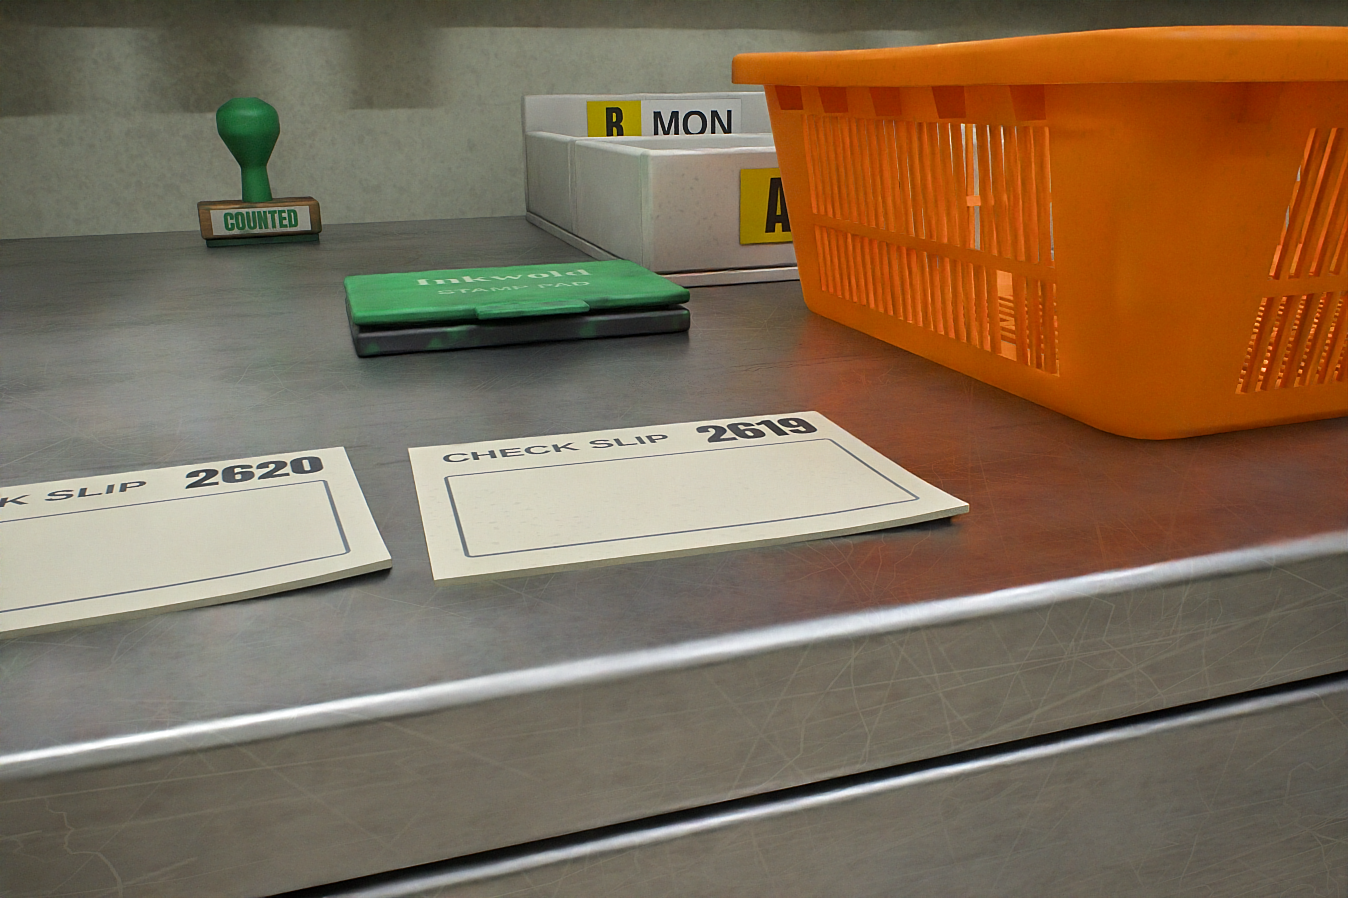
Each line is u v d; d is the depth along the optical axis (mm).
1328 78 213
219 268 528
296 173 741
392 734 156
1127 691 198
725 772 176
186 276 506
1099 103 235
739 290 456
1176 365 248
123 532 209
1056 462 247
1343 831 235
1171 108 221
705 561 197
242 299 449
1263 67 207
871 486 228
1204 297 241
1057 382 275
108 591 185
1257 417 263
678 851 182
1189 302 241
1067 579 189
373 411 291
